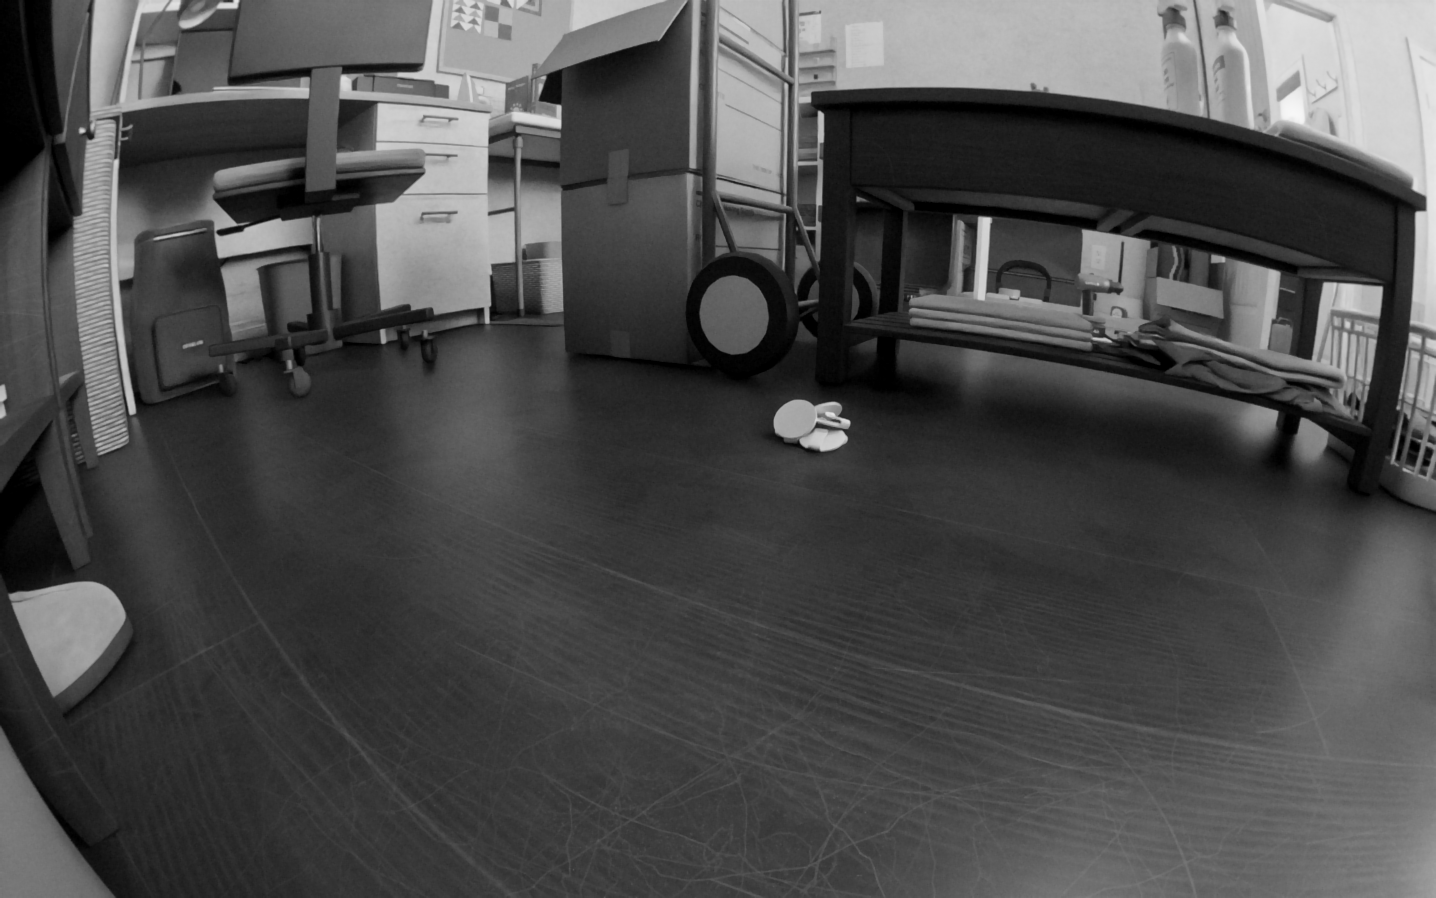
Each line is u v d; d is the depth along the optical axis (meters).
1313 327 0.670
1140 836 0.155
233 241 1.240
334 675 0.234
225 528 0.364
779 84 1.061
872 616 0.311
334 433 0.621
